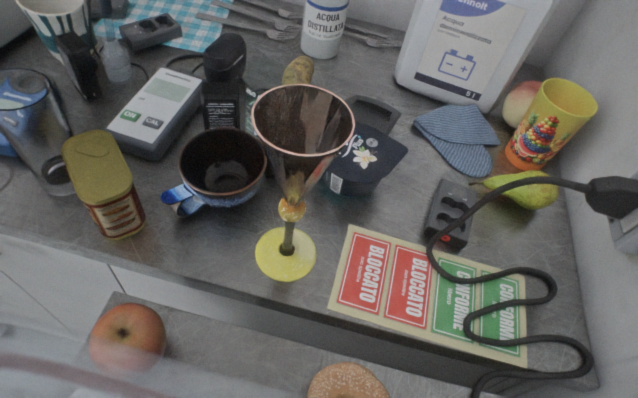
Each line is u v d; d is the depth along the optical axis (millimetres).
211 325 443
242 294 475
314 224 536
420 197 587
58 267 672
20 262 697
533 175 565
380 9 819
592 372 467
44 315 962
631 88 540
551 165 663
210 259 488
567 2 731
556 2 557
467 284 511
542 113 569
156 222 507
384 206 569
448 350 468
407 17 820
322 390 398
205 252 492
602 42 636
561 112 546
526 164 635
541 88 568
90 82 588
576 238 573
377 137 560
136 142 538
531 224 585
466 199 567
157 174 550
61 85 624
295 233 522
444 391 434
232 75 642
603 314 481
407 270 512
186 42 723
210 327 441
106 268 622
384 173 523
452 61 651
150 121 556
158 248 487
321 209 552
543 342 481
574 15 745
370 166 527
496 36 598
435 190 598
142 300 448
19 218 485
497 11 572
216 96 529
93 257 491
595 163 573
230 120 561
